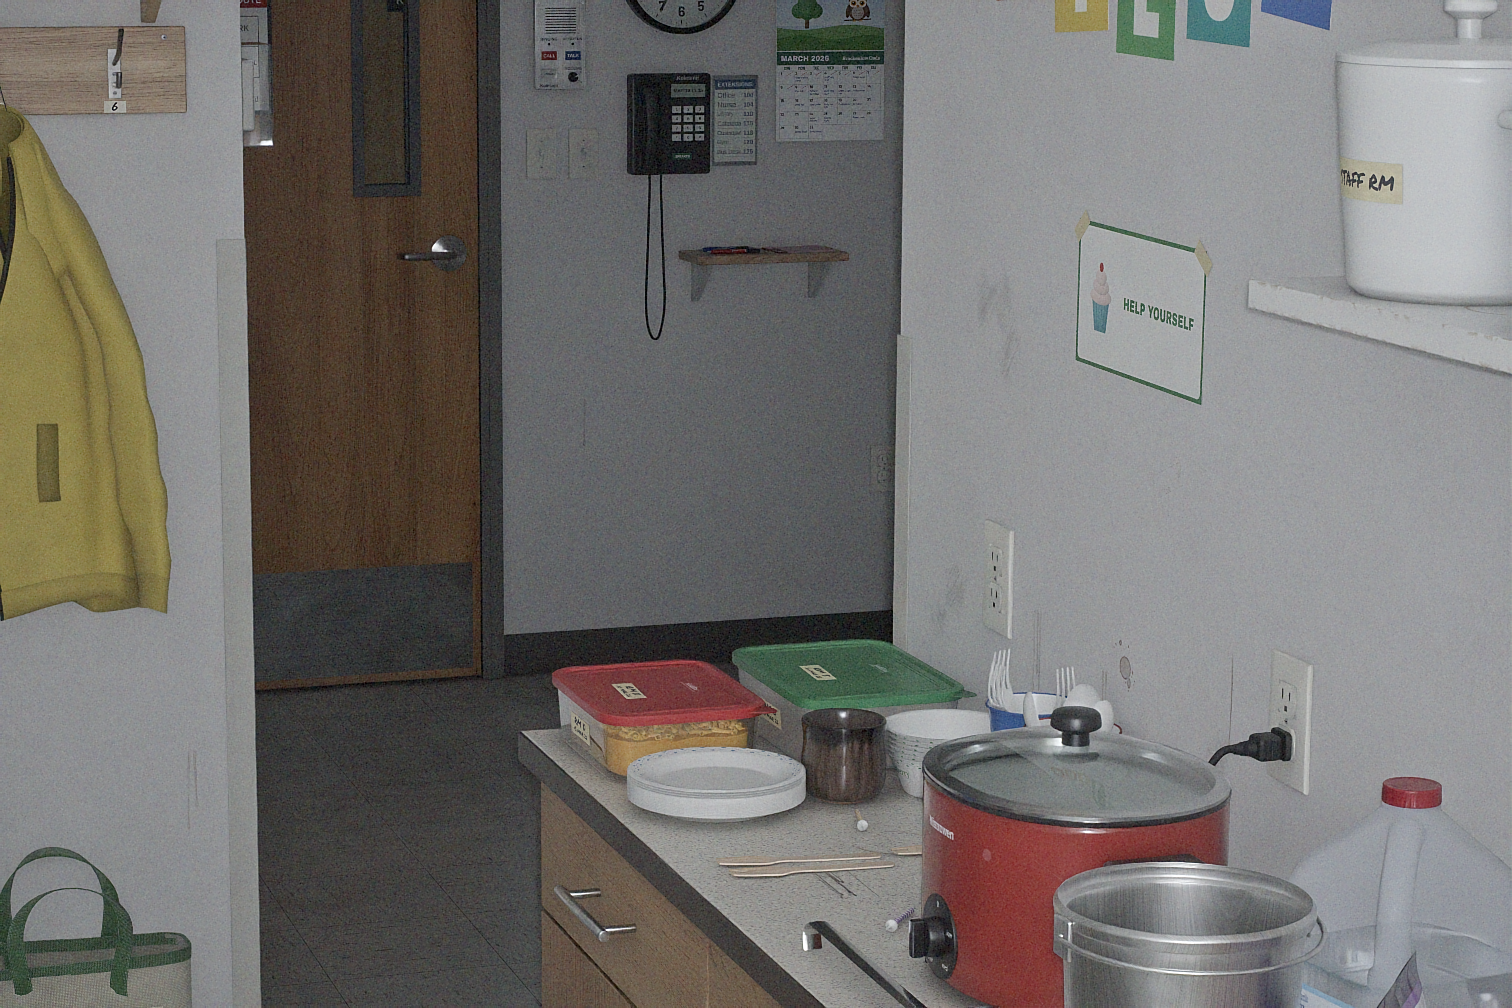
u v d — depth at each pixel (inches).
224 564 190.65
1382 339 91.50
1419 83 91.14
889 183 315.47
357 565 304.77
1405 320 90.26
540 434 308.73
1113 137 126.32
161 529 183.47
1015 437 136.66
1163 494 123.78
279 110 295.52
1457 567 104.12
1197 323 120.33
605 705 138.14
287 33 294.60
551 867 144.97
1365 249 93.62
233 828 193.44
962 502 142.43
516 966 226.94
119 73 181.41
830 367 316.71
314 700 301.68
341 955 229.04
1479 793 103.55
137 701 190.49
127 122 184.82
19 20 182.05
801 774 132.29
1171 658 123.84
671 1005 128.95
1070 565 132.09
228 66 186.07
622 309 309.21
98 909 191.80
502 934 233.93
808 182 312.89
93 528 184.04
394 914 238.36
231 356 188.77
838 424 317.94
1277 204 114.16
